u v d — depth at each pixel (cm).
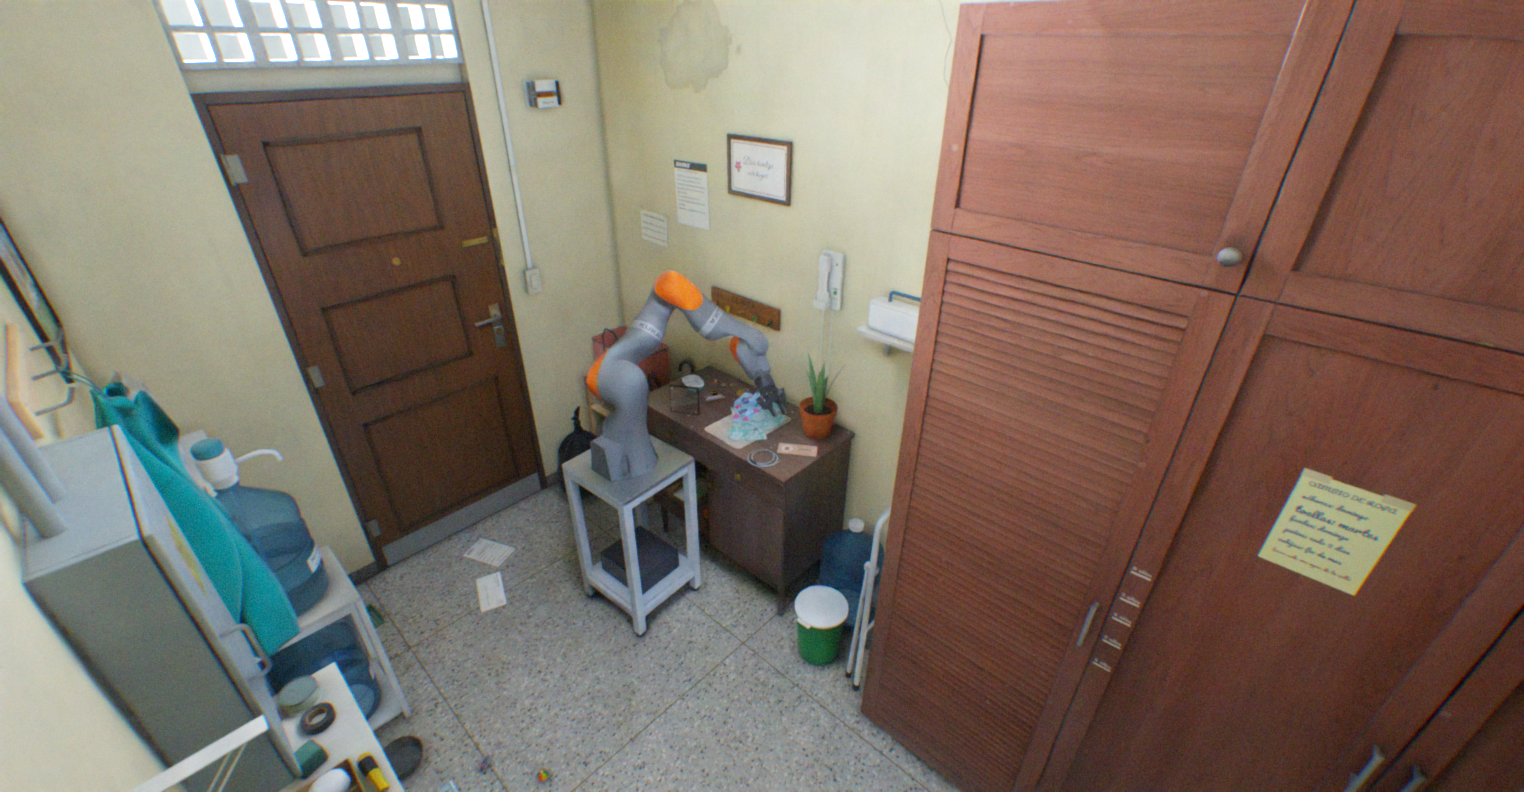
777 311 266.7
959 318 150.3
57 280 190.3
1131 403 128.8
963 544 173.3
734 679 250.3
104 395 122.0
